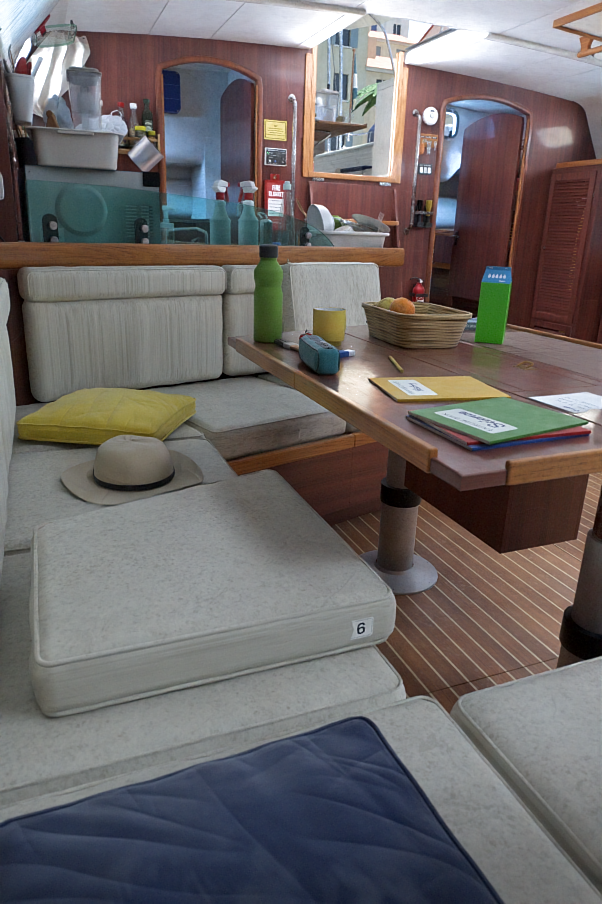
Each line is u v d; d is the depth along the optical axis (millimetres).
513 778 709
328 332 1614
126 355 2134
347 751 620
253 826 510
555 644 1656
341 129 5185
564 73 3916
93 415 1655
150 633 769
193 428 1879
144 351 2173
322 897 454
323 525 1068
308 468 2083
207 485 1213
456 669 1548
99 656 737
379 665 867
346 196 4086
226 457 1889
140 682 764
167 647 767
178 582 868
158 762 720
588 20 2960
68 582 864
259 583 876
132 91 3474
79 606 810
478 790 672
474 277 5104
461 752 723
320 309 1668
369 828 519
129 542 971
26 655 851
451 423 949
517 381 1309
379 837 512
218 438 1856
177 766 692
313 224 2952
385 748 644
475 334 1768
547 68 3851
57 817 544
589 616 1194
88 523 1036
